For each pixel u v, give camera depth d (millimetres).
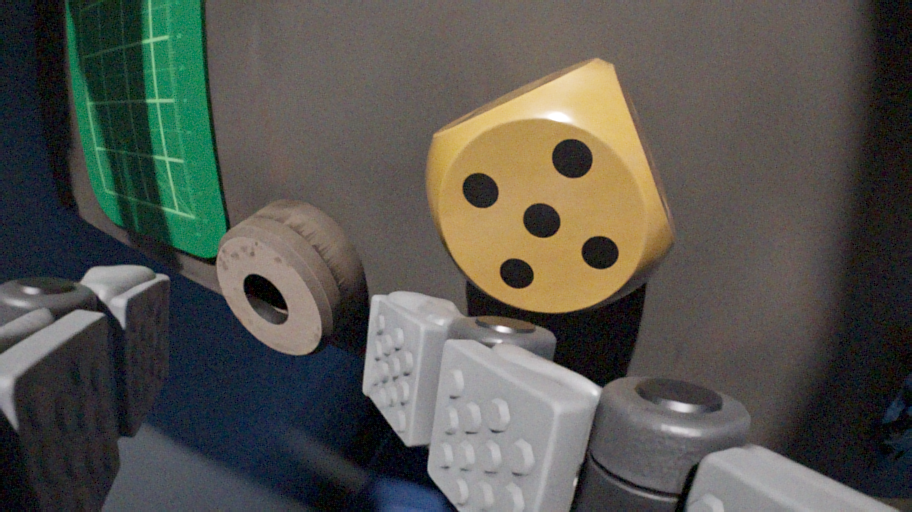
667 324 117
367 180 128
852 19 59
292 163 135
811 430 115
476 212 75
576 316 127
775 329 105
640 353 125
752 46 74
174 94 135
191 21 116
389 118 116
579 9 85
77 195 211
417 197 125
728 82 81
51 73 166
